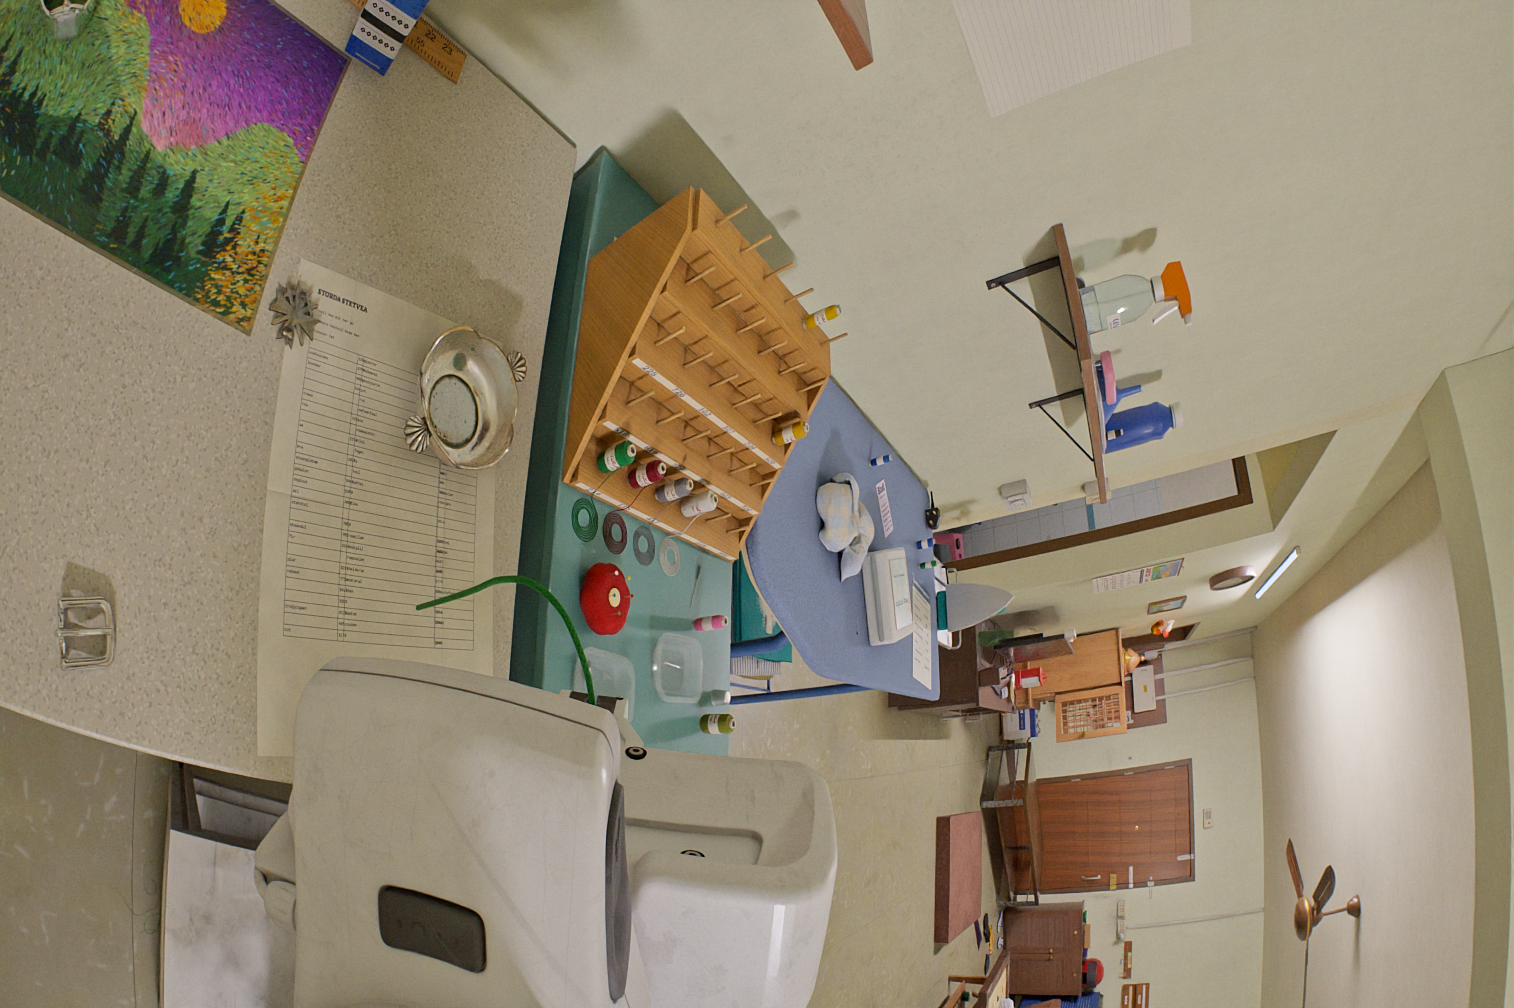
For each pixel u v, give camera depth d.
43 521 0.211
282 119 0.394
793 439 0.793
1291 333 0.953
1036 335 1.087
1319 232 0.708
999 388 1.262
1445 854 1.132
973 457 1.564
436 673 0.096
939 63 0.633
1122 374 1.173
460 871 0.084
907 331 1.107
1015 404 1.316
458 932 0.082
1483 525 0.777
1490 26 0.274
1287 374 1.081
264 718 0.349
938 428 1.433
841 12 0.396
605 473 0.649
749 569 0.923
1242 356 1.053
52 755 0.468
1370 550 1.961
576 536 0.626
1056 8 0.542
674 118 0.721
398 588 0.471
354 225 0.461
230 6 0.336
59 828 0.454
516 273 0.631
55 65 0.195
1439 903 1.119
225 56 0.338
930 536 1.660
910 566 1.473
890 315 1.069
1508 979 0.457
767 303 0.689
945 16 0.579
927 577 1.585
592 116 0.710
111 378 0.264
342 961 0.080
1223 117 0.600
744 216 0.874
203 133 0.327
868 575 1.189
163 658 0.285
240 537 0.352
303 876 0.081
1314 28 0.440
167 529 0.300
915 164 0.772
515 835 0.086
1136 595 3.024
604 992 0.087
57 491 0.222
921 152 0.753
